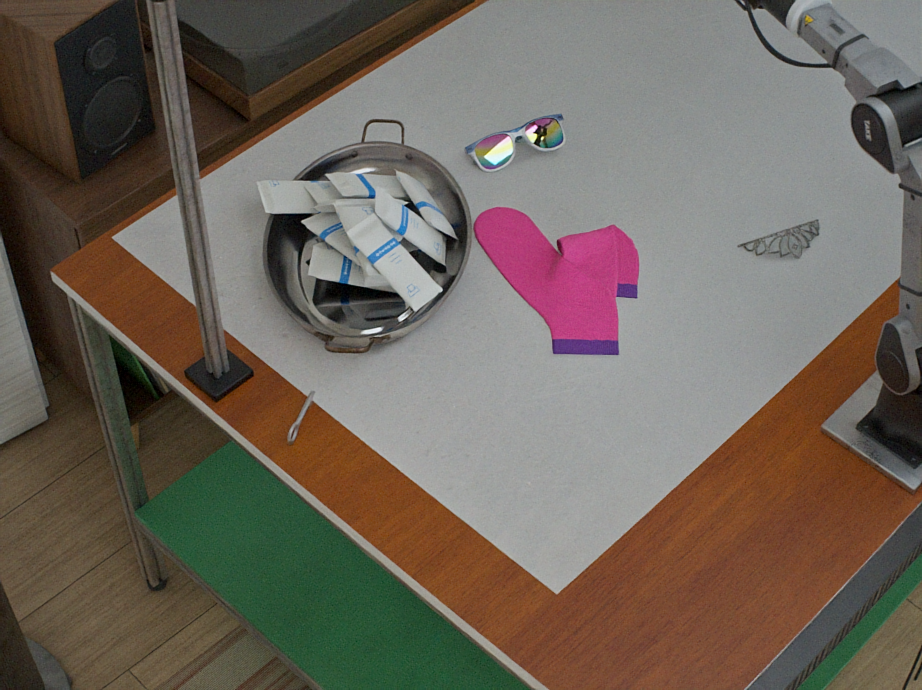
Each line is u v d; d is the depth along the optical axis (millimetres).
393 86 2277
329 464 1836
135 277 2034
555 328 1964
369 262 1914
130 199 2327
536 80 2284
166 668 2481
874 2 2420
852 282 2019
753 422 1871
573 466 1831
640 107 2244
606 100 2254
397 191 2083
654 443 1851
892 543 1757
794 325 1970
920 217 1626
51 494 2705
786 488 1807
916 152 1607
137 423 2733
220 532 2377
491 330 1968
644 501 1797
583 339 1953
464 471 1827
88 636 2518
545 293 2003
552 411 1884
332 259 2001
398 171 2145
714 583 1724
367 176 2082
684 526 1774
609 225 2073
